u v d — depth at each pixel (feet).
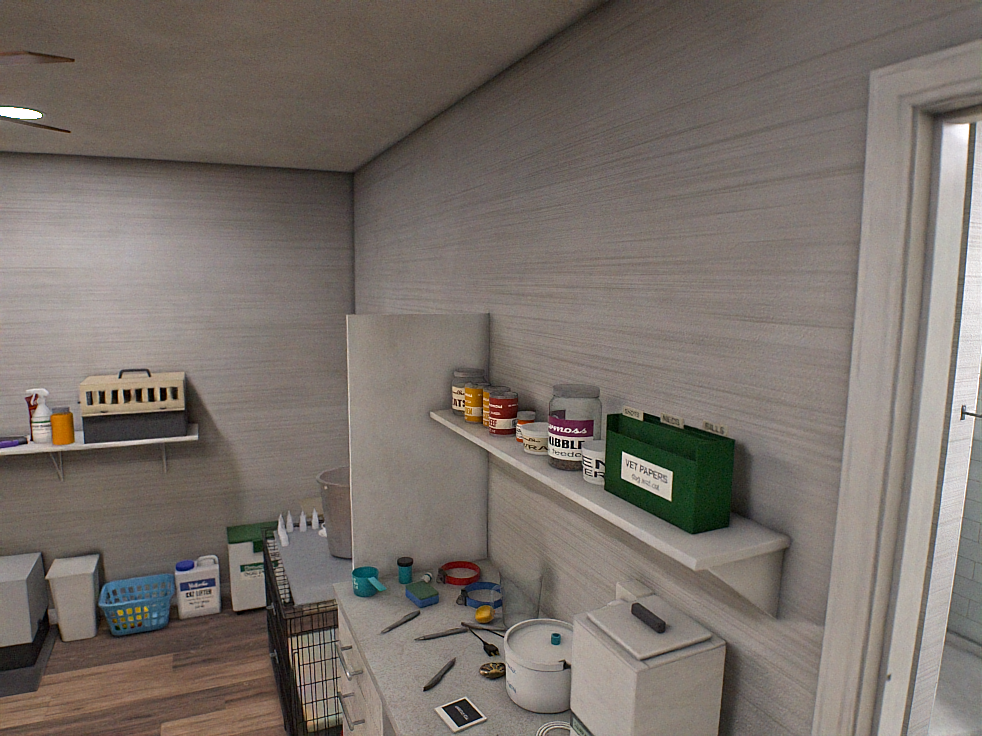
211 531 11.741
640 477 3.716
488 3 4.598
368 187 11.014
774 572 3.347
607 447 4.012
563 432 4.442
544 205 5.516
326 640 10.262
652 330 4.282
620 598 4.448
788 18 3.150
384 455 6.368
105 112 7.517
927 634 5.546
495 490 6.741
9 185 9.738
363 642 5.316
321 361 12.217
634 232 4.404
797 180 3.172
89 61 5.714
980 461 9.752
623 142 4.460
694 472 3.300
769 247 3.359
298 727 8.358
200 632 10.682
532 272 5.773
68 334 10.365
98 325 10.541
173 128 8.403
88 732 8.106
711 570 3.142
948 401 5.255
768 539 3.275
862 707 2.973
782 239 3.279
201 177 10.924
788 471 3.315
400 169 9.273
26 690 8.859
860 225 2.873
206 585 11.176
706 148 3.736
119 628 10.481
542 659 4.480
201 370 11.328
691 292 3.922
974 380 5.330
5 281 9.884
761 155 3.370
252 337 11.628
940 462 5.336
